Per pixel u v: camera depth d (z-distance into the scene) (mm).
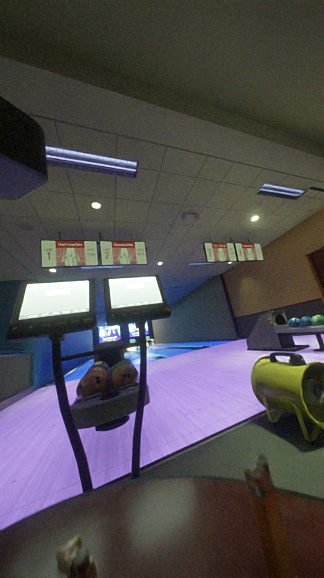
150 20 1542
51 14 1428
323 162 2988
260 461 158
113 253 3591
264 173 2980
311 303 4812
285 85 2161
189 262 6208
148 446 1248
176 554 169
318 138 2927
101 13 1466
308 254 4856
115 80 1741
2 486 1126
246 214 4039
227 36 1708
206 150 2403
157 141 2176
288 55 1913
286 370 1154
